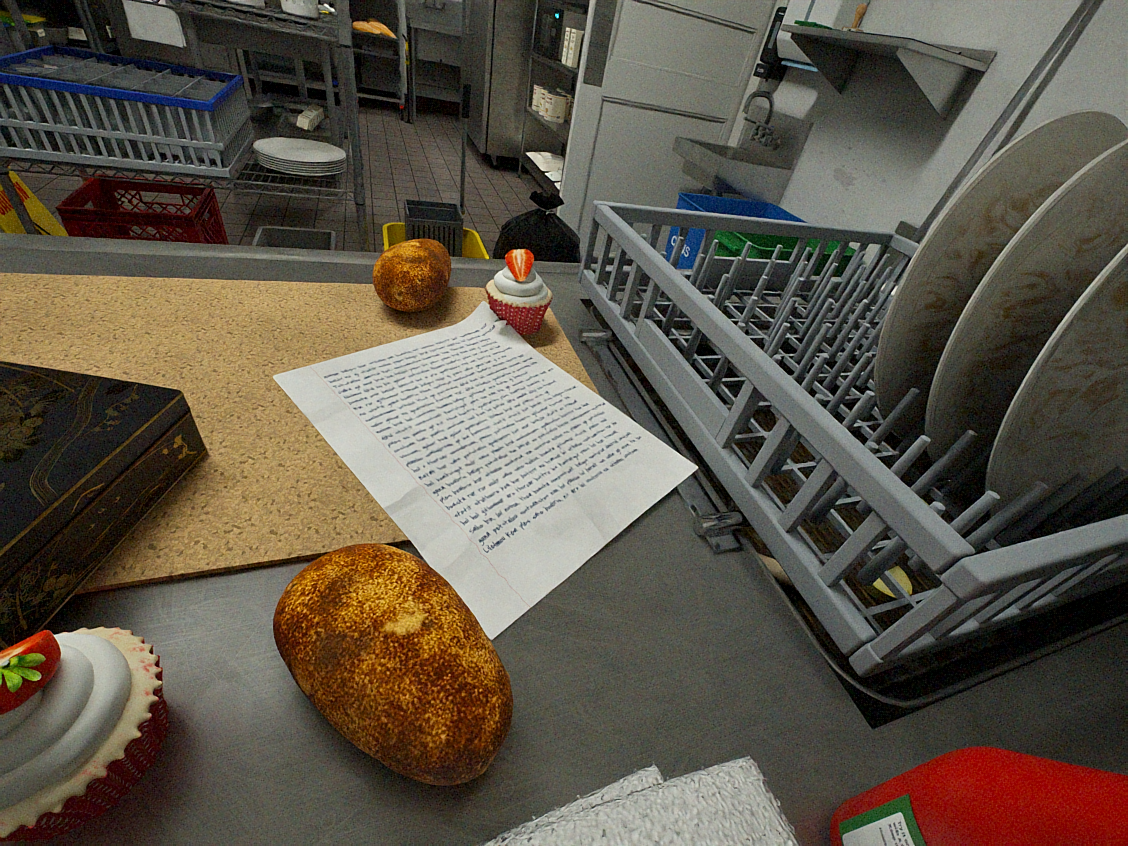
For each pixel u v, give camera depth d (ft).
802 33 5.216
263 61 16.846
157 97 4.106
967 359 1.177
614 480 1.194
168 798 0.622
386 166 12.834
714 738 0.800
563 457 1.223
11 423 0.793
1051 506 1.108
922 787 0.583
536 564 0.986
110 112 4.323
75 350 1.191
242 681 0.736
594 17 6.256
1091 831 0.442
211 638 0.773
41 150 4.110
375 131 15.506
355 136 4.800
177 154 4.656
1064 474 1.274
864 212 5.866
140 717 0.582
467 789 0.687
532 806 0.686
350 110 4.648
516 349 1.570
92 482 0.762
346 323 1.506
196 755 0.660
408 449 1.144
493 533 1.009
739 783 0.729
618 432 1.342
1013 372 1.281
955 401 1.225
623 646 0.891
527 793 0.696
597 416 1.380
